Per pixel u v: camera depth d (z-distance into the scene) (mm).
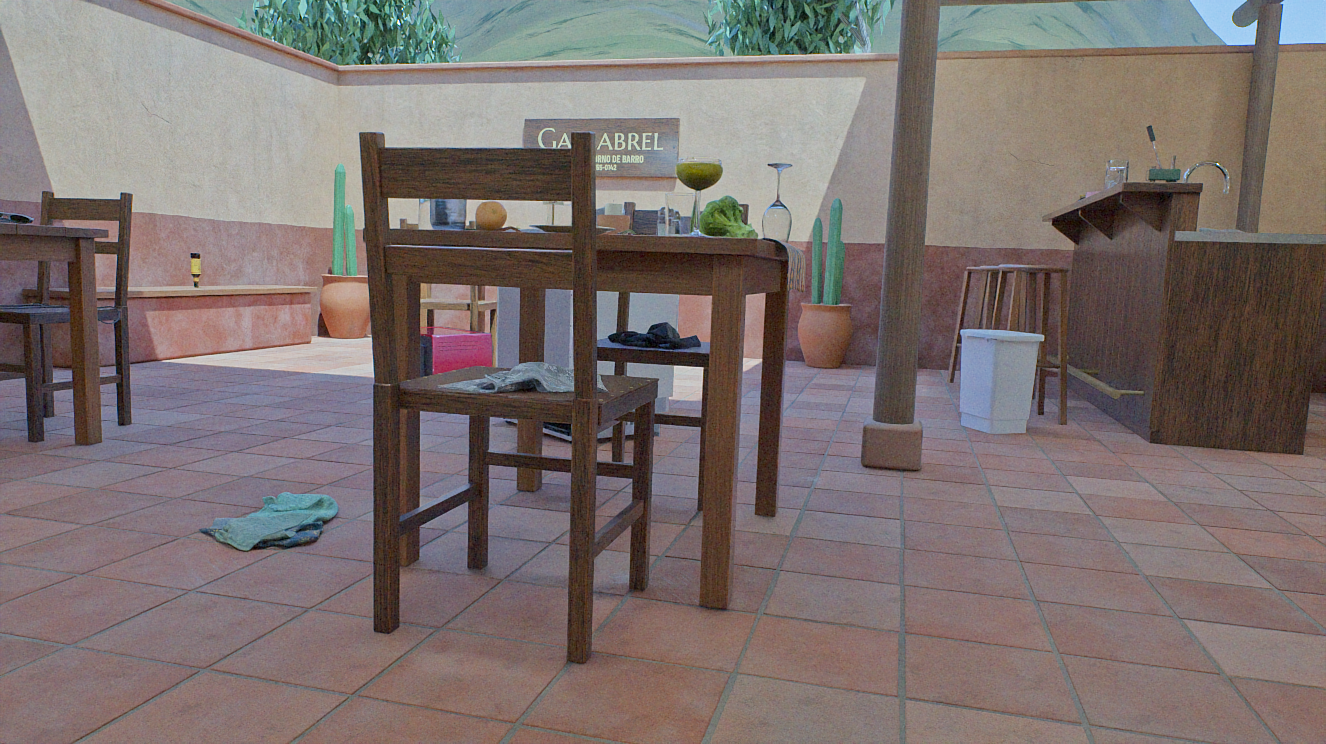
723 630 1728
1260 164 5874
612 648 1628
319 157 7560
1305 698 1529
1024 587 2030
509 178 1468
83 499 2462
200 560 2010
